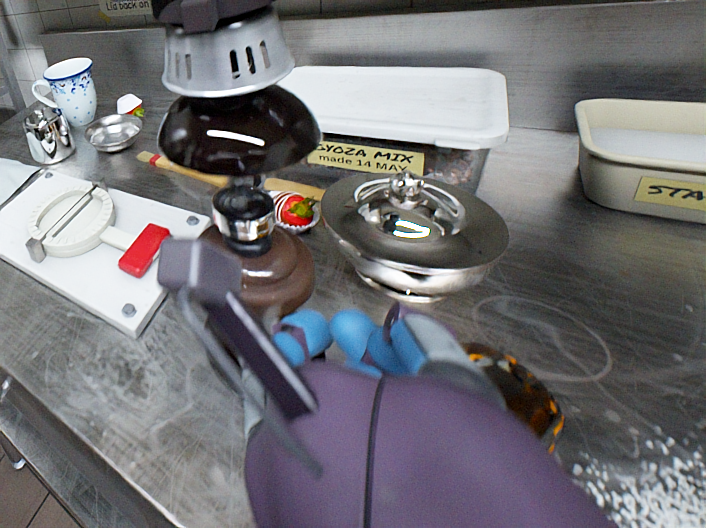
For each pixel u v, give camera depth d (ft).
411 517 0.306
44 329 1.398
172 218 1.622
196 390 1.094
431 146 1.417
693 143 1.183
